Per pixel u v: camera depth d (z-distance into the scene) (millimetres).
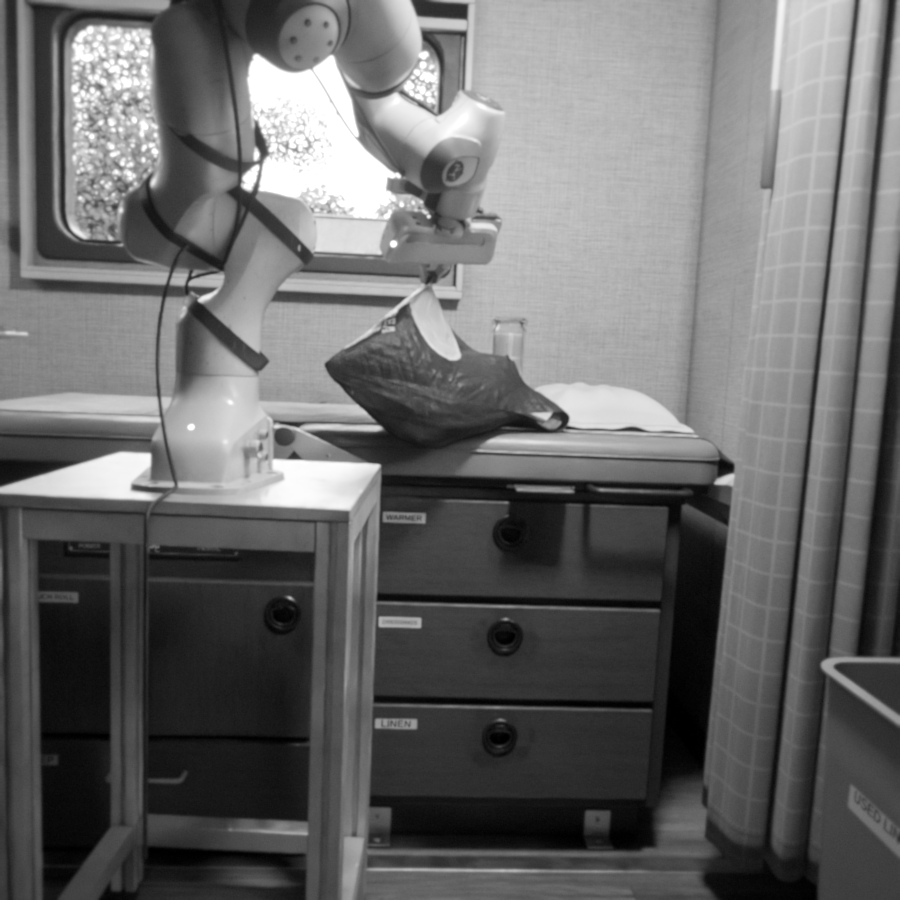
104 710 1497
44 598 1467
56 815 1516
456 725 1535
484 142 1250
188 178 987
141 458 1305
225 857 1543
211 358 1091
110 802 1518
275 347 2106
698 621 2031
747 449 1295
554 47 2055
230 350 1098
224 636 1492
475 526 1492
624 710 1549
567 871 1549
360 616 1352
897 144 1140
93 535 979
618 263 2126
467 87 2016
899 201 1142
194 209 1027
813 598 1215
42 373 2084
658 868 1569
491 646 1518
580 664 1533
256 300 1109
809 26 1178
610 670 1537
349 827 1387
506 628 1514
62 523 978
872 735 977
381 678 1517
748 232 1822
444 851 1595
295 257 1110
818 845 1259
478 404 1416
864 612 1238
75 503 973
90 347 2083
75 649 1481
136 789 1391
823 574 1210
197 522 976
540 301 2127
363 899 1402
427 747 1537
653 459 1475
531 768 1552
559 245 2113
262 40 836
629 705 1569
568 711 1543
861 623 1245
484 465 1460
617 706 1562
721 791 1337
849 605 1208
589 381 2158
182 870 1502
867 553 1195
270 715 1514
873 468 1179
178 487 1011
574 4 2046
